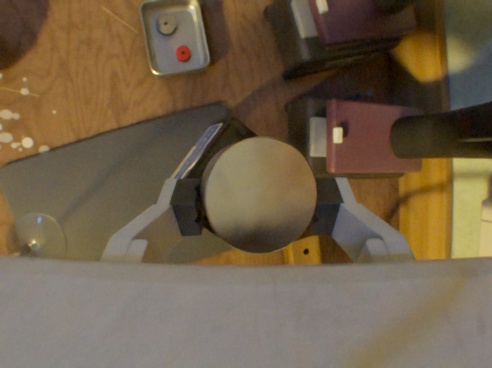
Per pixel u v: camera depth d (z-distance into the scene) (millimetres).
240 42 255
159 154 247
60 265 65
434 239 276
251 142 85
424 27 242
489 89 208
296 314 55
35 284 60
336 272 62
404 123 201
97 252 243
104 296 58
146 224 86
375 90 299
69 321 53
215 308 56
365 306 55
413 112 228
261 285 60
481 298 54
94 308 56
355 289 58
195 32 242
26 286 59
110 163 237
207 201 84
